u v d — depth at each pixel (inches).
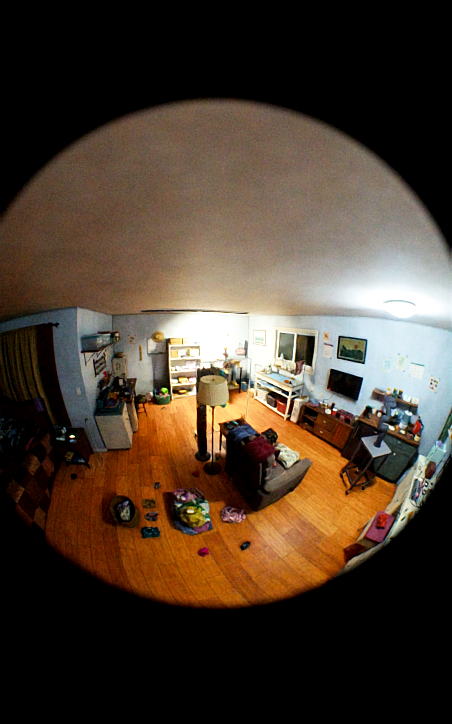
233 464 61.27
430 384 25.60
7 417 30.81
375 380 67.42
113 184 5.54
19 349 41.20
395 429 40.93
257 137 2.42
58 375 60.06
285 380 133.06
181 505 47.02
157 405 153.91
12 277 8.63
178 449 94.35
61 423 60.22
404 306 21.14
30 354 46.83
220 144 3.46
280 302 72.65
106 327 120.59
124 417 85.33
